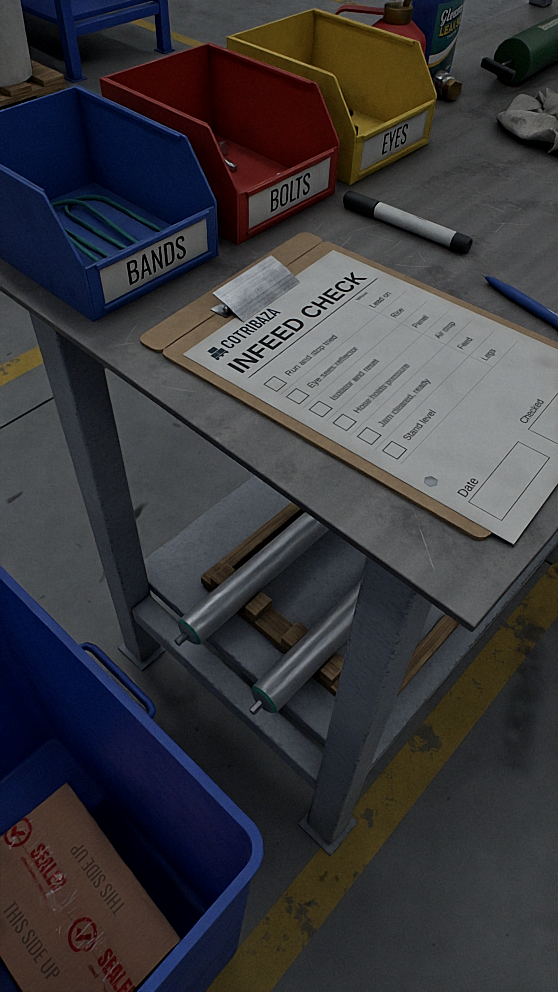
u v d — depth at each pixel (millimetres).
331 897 1076
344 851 1118
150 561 1194
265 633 1096
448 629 1106
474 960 1029
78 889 952
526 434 521
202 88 782
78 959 917
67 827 998
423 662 1069
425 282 652
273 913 1060
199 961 713
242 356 570
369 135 741
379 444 510
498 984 1011
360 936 1045
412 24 840
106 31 3492
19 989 915
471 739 1241
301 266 658
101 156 708
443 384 555
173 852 996
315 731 1014
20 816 1134
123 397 1784
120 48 3348
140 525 1524
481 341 592
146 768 783
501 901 1080
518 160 820
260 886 1083
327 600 1155
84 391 807
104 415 855
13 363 1855
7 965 908
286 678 991
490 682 1311
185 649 1118
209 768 1196
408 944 1040
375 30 801
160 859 1099
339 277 647
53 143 685
